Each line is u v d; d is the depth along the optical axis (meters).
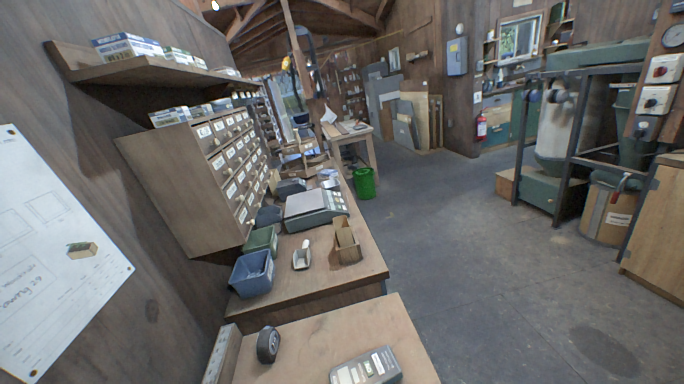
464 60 3.157
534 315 1.403
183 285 0.608
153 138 0.520
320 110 6.832
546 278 1.597
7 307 0.293
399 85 4.904
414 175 3.550
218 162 0.621
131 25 0.678
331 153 4.190
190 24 1.110
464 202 2.621
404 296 1.713
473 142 3.517
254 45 5.835
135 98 0.615
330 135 3.136
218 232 0.635
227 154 0.697
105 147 0.490
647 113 1.218
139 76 0.528
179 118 0.559
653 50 1.168
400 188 3.267
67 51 0.442
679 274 1.223
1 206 0.311
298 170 1.859
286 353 0.613
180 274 0.607
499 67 3.767
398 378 0.498
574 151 1.695
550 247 1.819
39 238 0.342
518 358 1.231
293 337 0.649
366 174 2.997
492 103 3.396
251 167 0.902
